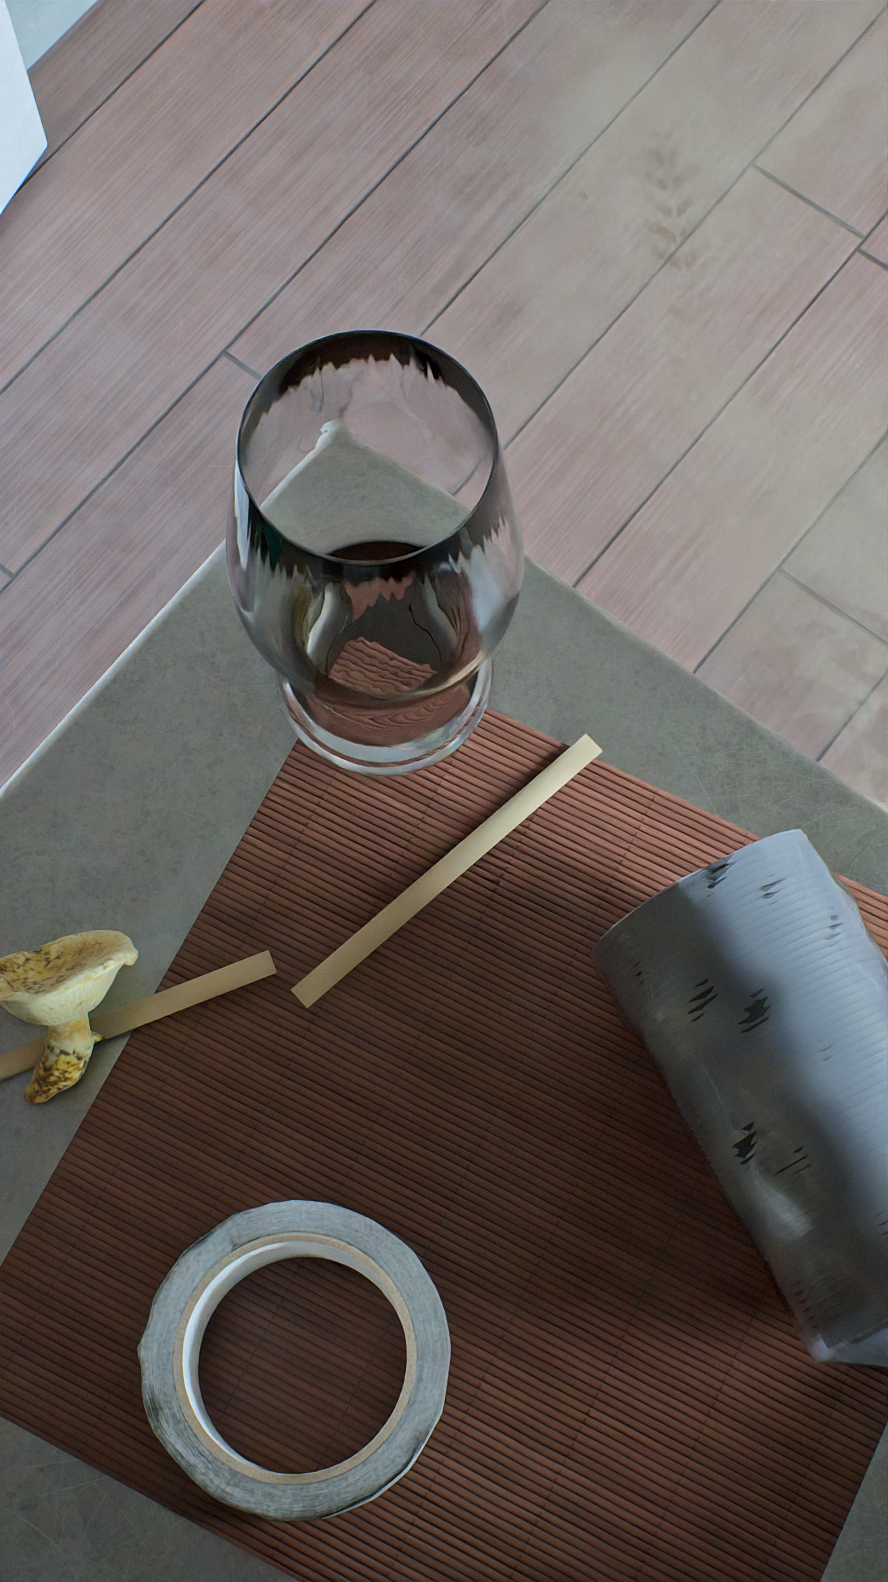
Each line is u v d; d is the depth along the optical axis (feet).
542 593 2.853
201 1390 2.523
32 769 2.779
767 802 2.760
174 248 6.333
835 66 6.518
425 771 2.760
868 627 5.948
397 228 6.351
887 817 2.757
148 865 2.738
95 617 5.968
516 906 2.704
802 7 6.584
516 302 6.272
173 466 6.112
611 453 6.118
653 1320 2.545
